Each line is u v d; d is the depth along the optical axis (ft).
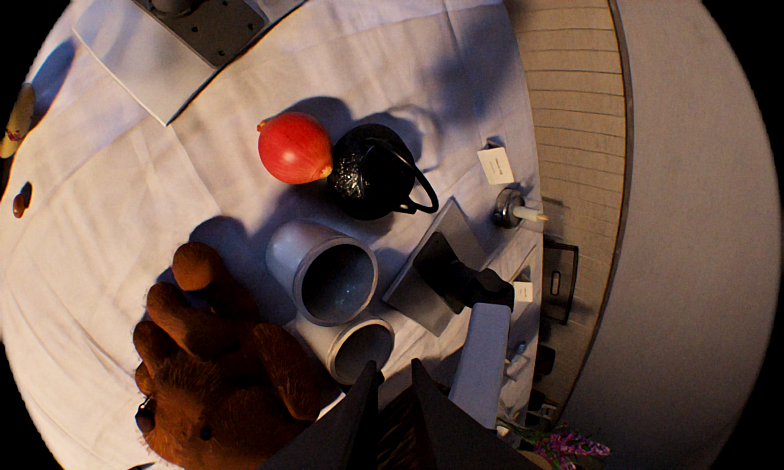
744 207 1.663
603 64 2.654
